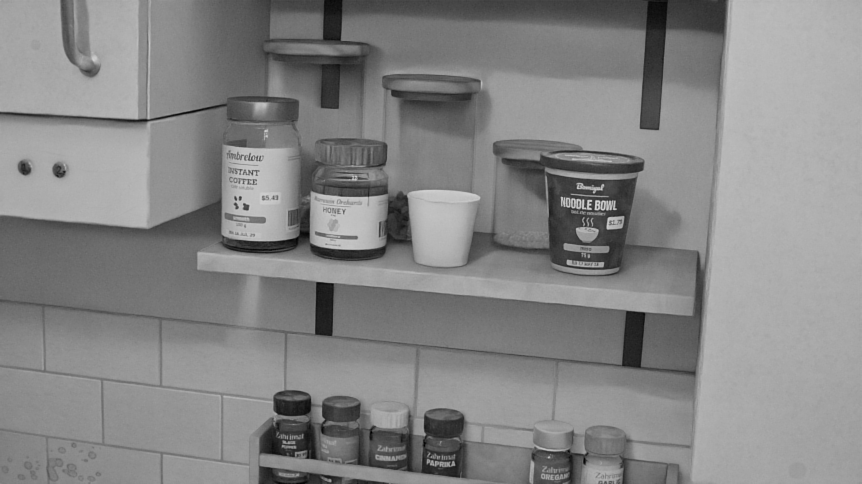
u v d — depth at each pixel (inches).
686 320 51.21
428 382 53.79
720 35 48.92
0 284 57.82
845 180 36.66
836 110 36.37
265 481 54.31
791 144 36.82
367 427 54.77
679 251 50.07
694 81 49.46
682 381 51.41
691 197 50.29
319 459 55.15
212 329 55.54
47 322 57.31
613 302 42.91
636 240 51.08
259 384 55.52
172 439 56.96
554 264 45.44
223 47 47.82
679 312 42.48
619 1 49.54
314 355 54.70
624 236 45.06
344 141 46.13
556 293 43.28
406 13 51.46
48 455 58.65
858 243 36.90
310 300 54.59
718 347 38.36
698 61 49.29
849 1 35.74
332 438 52.85
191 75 45.07
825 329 37.55
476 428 53.69
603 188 43.75
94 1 40.76
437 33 51.33
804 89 36.46
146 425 57.12
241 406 55.90
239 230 45.87
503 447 53.22
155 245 55.72
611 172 43.44
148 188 42.41
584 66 50.29
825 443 38.15
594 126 50.63
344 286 54.13
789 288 37.58
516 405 53.13
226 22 47.89
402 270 44.40
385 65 52.04
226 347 55.55
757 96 36.79
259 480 53.49
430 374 53.71
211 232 55.03
